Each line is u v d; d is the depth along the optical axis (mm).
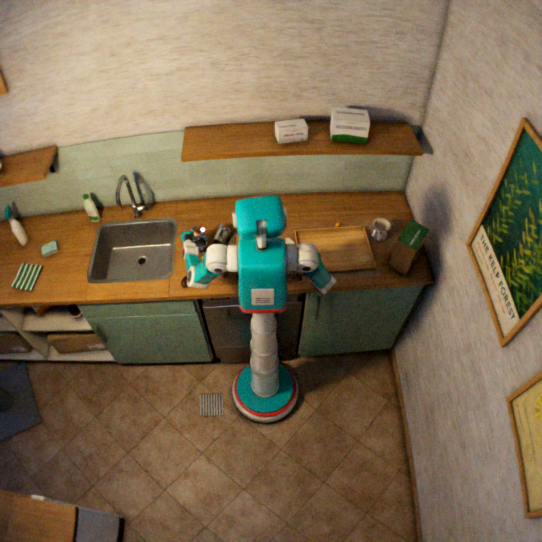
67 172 2028
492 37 1115
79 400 2543
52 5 1262
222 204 2248
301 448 2376
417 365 2219
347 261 2015
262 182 2209
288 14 1439
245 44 1551
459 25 1318
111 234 2241
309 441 2399
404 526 2052
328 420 2470
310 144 1786
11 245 2139
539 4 794
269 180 2200
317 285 1599
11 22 1273
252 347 1973
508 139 1181
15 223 2017
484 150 1358
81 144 1892
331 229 2121
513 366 1246
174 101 1764
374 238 2064
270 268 1398
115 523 1964
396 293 2059
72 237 2151
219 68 1642
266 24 1476
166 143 1951
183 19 1428
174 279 1983
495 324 1347
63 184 2094
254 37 1525
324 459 2331
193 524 2111
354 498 2181
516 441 1147
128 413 2504
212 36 1508
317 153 1778
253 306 1575
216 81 1696
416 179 2091
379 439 2383
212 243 2099
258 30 1498
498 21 1044
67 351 2600
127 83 1654
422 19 1427
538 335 1099
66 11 1303
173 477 2276
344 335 2405
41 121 1745
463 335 1655
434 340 1980
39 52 1436
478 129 1375
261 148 1774
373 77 1696
